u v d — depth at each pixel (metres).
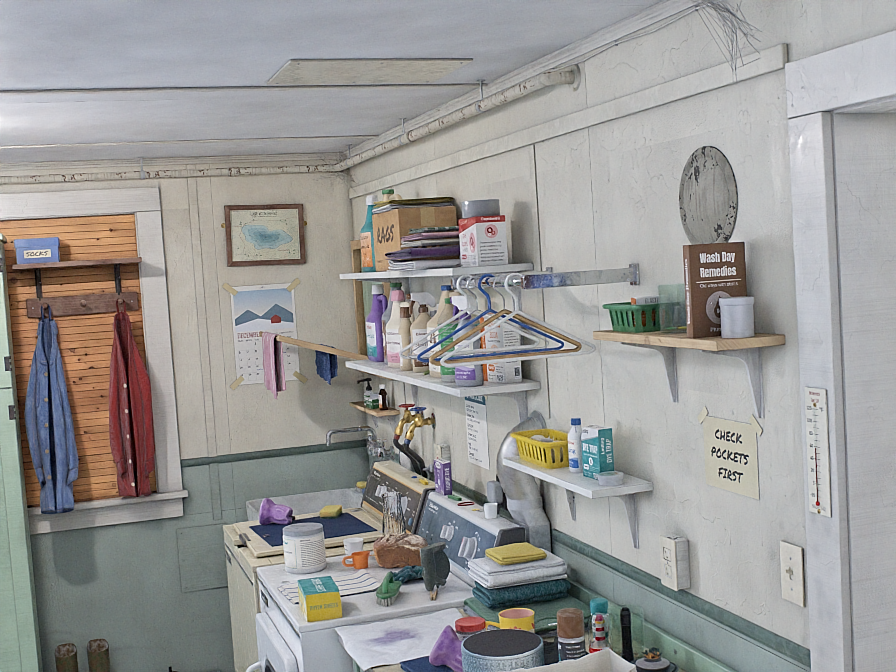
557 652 2.611
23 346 4.770
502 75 3.304
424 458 4.447
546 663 2.597
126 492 4.797
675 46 2.461
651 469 2.719
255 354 5.081
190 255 4.975
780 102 2.127
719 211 2.329
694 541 2.555
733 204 2.291
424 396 4.382
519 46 2.868
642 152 2.636
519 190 3.341
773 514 2.257
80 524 4.856
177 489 4.978
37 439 4.612
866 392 2.033
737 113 2.263
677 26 2.447
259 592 3.729
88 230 4.834
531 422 3.319
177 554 5.009
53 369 4.686
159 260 4.914
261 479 5.115
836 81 1.939
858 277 2.017
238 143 4.568
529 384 3.299
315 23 2.451
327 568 3.661
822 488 2.062
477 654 2.434
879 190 2.024
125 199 4.858
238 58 2.788
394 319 4.062
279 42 2.628
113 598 4.928
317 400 5.182
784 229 2.149
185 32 2.453
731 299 2.158
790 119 2.071
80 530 4.873
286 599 3.339
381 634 3.001
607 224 2.832
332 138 4.539
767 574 2.293
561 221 3.085
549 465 2.978
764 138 2.184
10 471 4.358
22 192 4.743
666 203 2.553
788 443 2.191
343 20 2.440
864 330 2.026
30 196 4.734
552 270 3.162
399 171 4.454
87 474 4.873
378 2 2.294
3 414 4.342
